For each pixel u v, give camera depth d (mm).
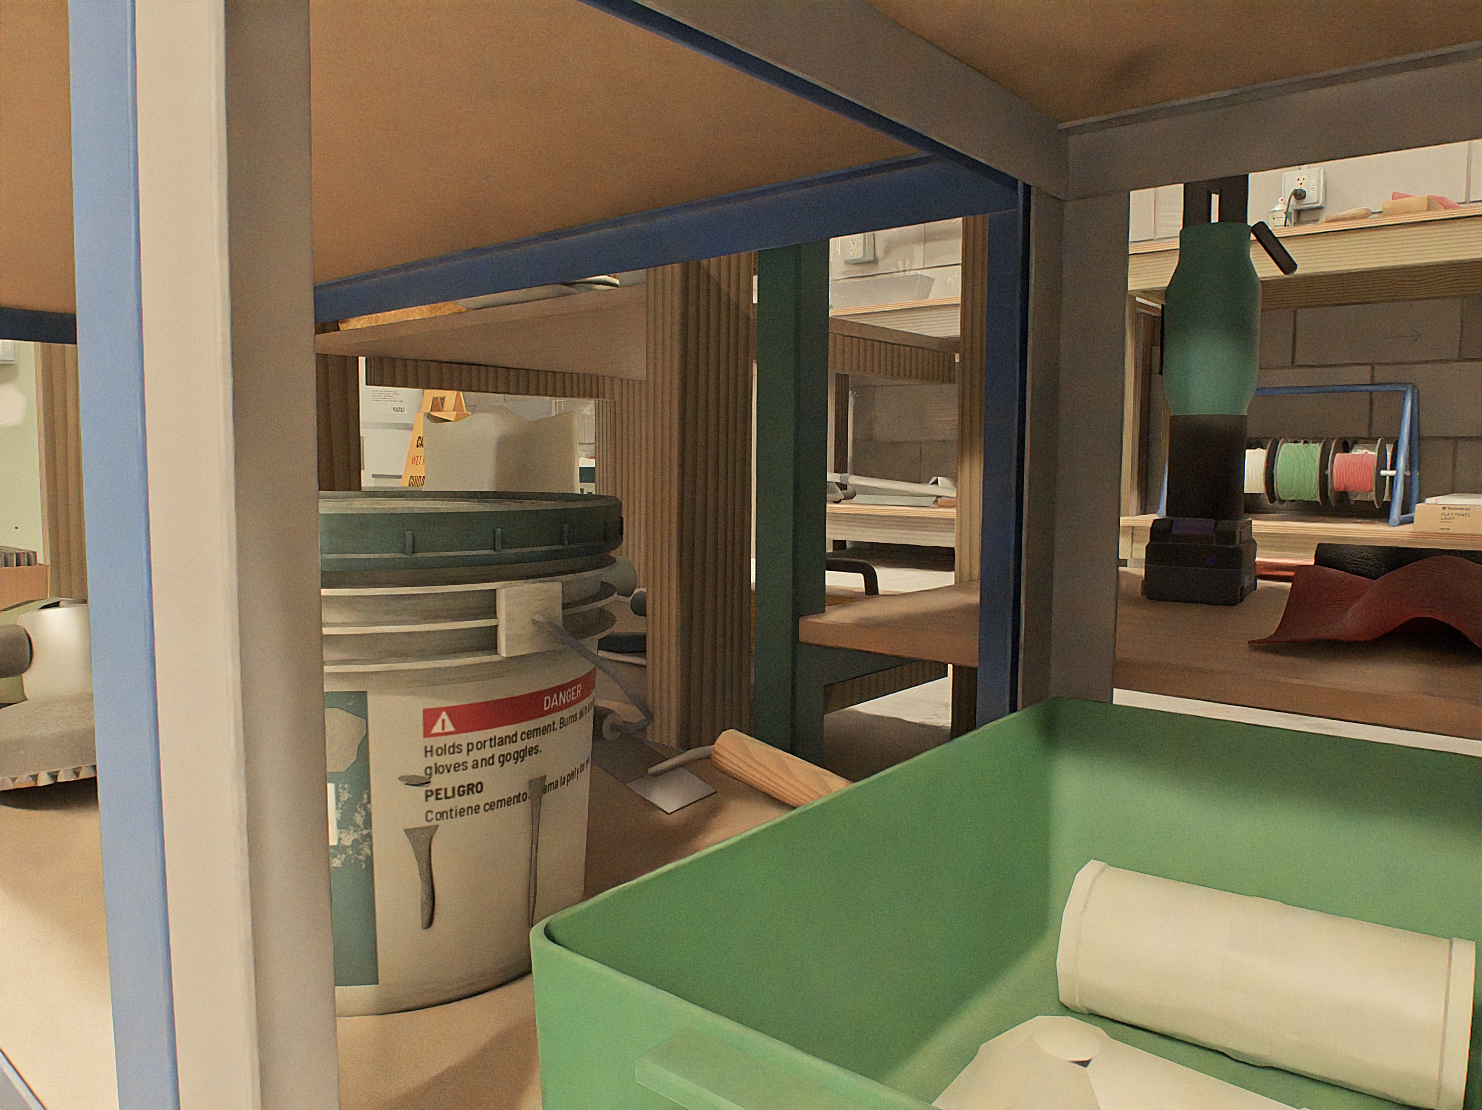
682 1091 175
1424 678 545
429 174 643
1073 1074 261
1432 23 404
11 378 2610
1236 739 408
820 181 642
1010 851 419
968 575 1204
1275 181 2942
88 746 598
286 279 239
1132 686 599
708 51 355
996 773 407
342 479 1256
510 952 415
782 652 759
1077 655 564
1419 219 2209
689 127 551
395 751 378
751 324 857
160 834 231
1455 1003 307
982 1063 275
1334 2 388
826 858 314
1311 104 471
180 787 219
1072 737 449
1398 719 512
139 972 244
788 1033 300
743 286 847
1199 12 401
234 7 226
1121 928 364
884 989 343
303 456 245
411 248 870
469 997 407
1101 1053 269
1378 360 2804
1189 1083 257
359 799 377
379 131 557
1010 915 421
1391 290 2734
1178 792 422
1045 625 566
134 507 227
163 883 232
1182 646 640
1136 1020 364
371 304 999
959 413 1199
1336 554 888
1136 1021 366
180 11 198
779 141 574
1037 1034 277
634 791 667
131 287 221
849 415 3945
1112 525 547
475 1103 339
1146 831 430
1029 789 433
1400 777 373
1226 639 666
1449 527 2192
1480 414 2659
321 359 1227
